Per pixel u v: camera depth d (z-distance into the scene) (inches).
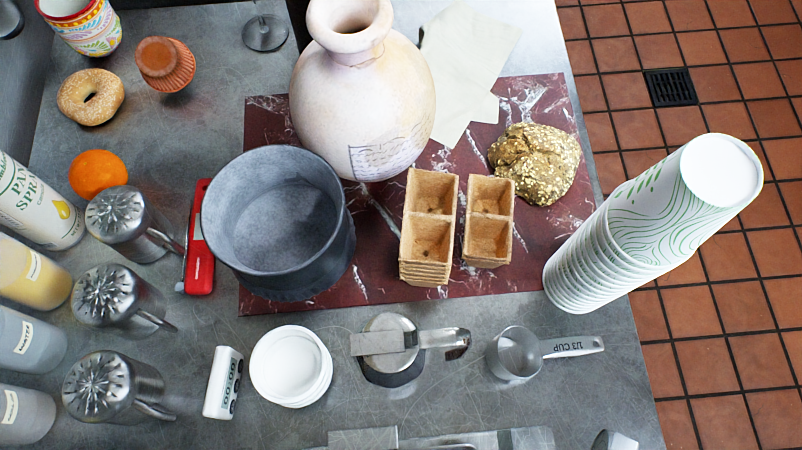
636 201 16.32
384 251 27.33
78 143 29.97
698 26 78.13
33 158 29.63
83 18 28.75
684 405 58.51
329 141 23.06
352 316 26.18
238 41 32.57
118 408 21.50
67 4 30.82
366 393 24.82
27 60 35.22
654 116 72.43
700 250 65.23
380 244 27.47
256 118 30.39
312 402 23.38
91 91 30.77
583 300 23.68
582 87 74.29
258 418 24.44
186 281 26.23
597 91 74.02
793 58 75.92
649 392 24.74
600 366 25.19
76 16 28.43
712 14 78.96
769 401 58.59
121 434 24.23
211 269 26.59
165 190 28.83
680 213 14.77
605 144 70.85
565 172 27.65
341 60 21.14
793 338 61.14
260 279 23.36
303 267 21.62
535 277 26.75
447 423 24.30
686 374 59.74
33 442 24.14
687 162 14.45
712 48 76.61
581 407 24.51
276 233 27.30
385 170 24.76
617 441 21.14
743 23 78.27
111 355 22.14
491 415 24.41
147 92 31.22
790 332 61.40
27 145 34.53
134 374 22.13
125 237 24.30
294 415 24.48
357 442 21.61
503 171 28.15
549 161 27.53
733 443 57.04
